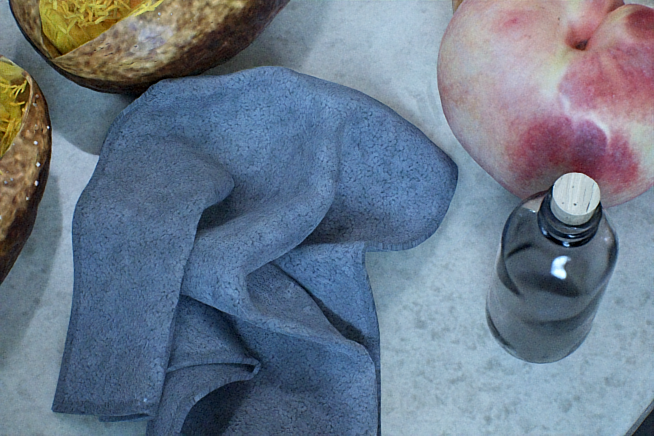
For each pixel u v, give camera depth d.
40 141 0.651
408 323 0.668
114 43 0.667
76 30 0.683
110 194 0.664
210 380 0.626
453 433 0.649
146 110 0.682
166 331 0.629
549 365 0.661
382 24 0.725
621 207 0.691
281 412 0.641
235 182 0.689
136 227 0.650
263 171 0.685
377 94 0.711
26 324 0.665
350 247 0.648
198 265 0.636
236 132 0.693
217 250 0.636
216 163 0.691
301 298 0.649
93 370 0.646
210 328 0.644
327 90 0.679
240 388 0.645
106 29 0.687
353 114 0.671
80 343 0.652
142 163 0.679
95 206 0.659
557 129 0.626
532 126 0.630
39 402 0.652
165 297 0.633
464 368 0.660
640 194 0.661
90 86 0.683
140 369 0.628
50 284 0.673
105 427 0.648
